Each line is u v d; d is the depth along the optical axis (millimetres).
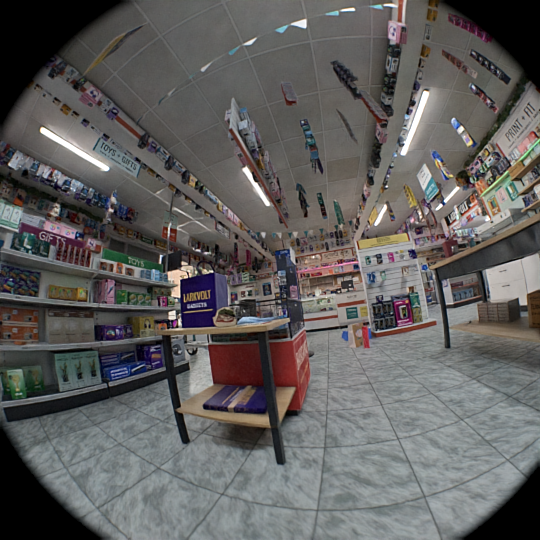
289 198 3567
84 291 1055
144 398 1113
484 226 1927
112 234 3067
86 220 2362
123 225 3298
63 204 1864
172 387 708
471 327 1123
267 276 7146
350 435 659
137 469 389
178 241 4722
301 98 1523
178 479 402
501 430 269
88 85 621
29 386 425
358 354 2001
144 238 3923
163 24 464
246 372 1018
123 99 1005
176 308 2121
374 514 226
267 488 405
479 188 2050
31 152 764
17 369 352
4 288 382
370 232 5831
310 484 410
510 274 1487
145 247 4013
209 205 3033
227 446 661
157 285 2031
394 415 716
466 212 3593
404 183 3158
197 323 856
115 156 1256
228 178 2743
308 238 5160
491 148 1450
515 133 909
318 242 5069
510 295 1502
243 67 1100
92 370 944
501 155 1359
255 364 1013
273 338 1040
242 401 743
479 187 2042
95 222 2539
